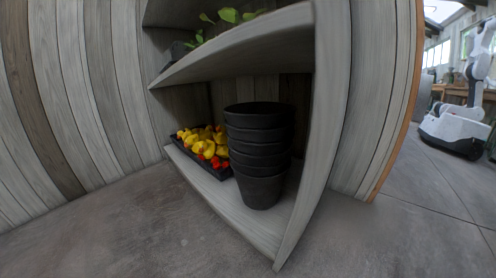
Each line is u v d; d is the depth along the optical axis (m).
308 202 0.112
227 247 0.319
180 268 0.246
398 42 0.186
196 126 0.865
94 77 0.384
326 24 0.057
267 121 0.203
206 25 0.614
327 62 0.066
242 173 0.267
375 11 0.190
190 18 0.499
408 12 0.128
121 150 0.576
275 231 0.263
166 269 0.235
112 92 0.477
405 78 0.208
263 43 0.108
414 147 0.678
